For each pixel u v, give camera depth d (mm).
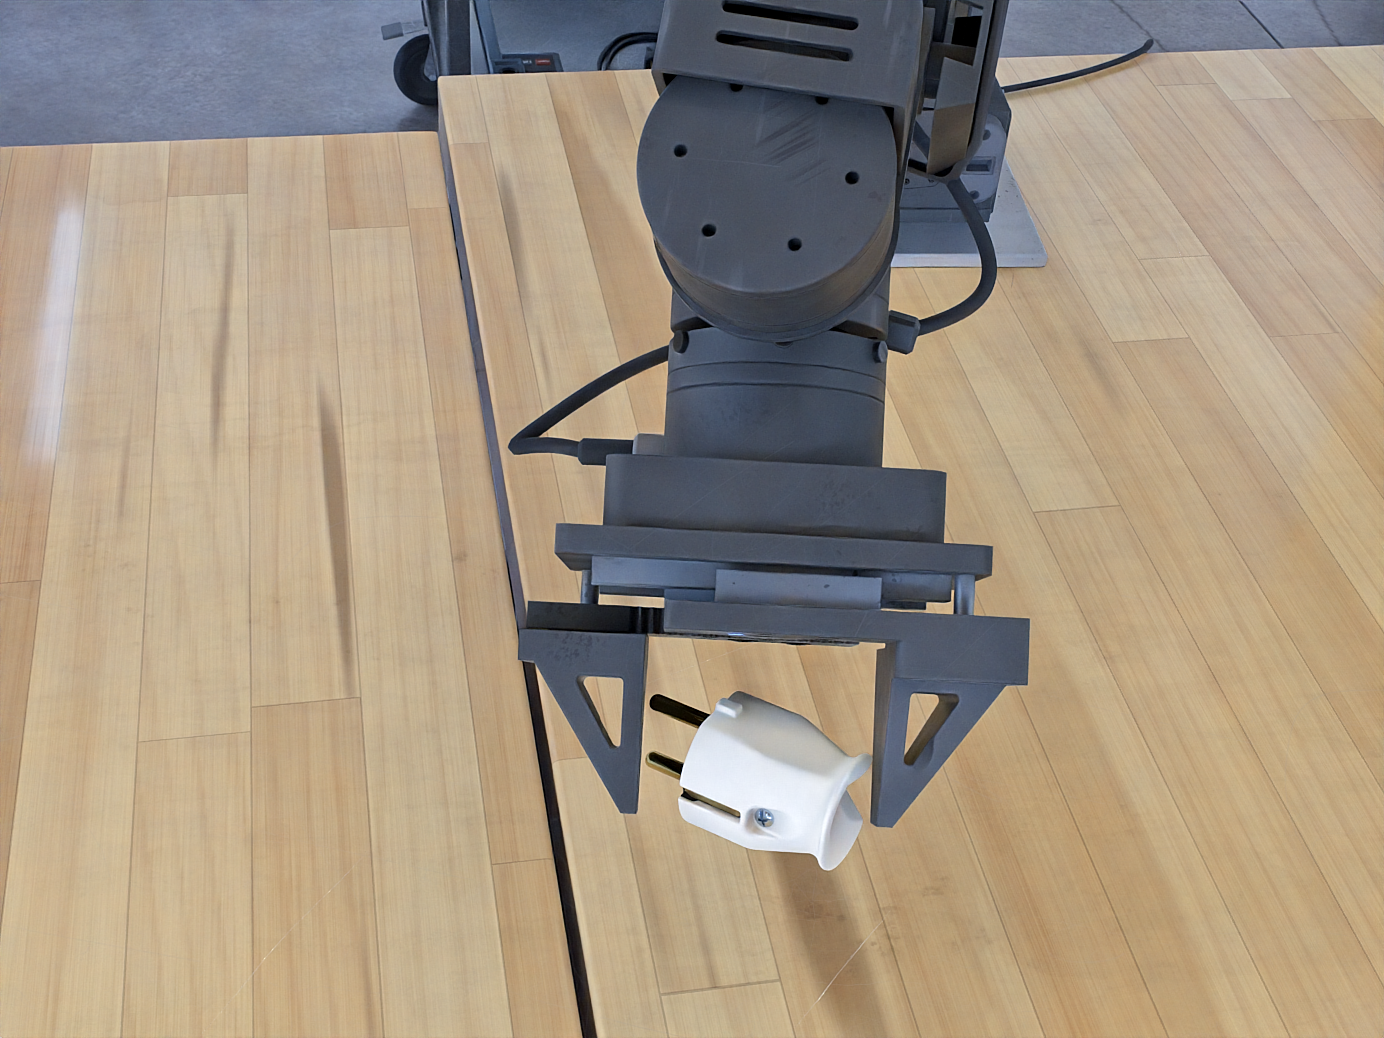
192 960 615
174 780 673
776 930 638
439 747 692
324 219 964
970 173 952
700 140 398
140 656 719
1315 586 791
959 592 439
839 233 392
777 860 661
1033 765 703
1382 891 667
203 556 764
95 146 1006
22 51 3077
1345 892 666
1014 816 683
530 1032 601
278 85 3041
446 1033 599
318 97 3018
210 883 639
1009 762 704
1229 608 777
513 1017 605
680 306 464
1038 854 670
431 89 2999
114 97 2978
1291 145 1088
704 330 454
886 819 455
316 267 930
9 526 771
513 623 746
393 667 722
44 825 654
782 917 642
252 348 875
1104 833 680
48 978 606
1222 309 950
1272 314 950
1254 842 681
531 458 825
